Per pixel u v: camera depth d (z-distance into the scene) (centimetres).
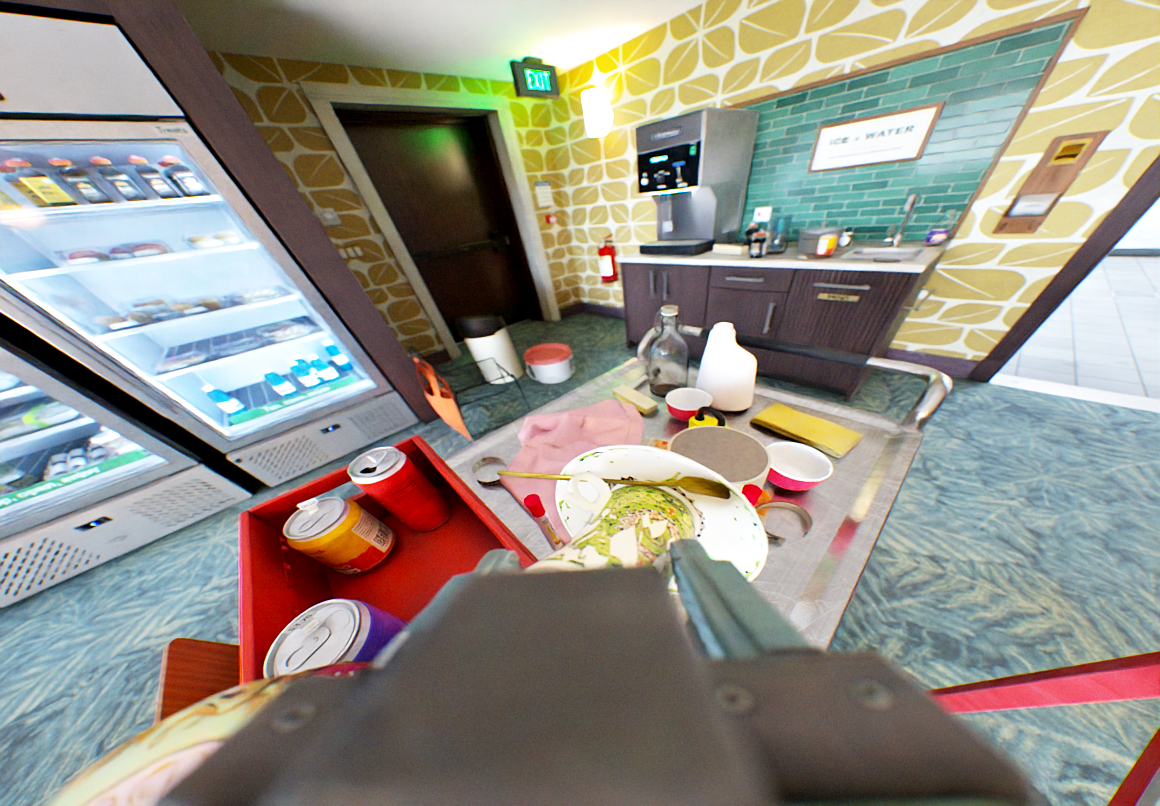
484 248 298.9
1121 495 116.3
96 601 126.4
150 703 95.6
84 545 130.5
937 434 151.5
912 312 184.7
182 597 123.7
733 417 57.6
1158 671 30.5
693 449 39.6
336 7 133.4
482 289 324.6
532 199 283.3
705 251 198.3
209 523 155.4
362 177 204.1
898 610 94.4
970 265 159.5
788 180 184.9
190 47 99.0
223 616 115.5
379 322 165.3
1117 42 108.1
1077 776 66.5
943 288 170.6
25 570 123.1
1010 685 43.2
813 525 38.5
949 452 141.6
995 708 46.5
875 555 108.2
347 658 20.2
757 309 181.8
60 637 115.7
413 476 37.6
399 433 203.3
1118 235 128.1
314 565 37.9
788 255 168.0
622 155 239.9
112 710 95.1
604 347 282.5
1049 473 127.2
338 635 21.1
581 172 271.1
